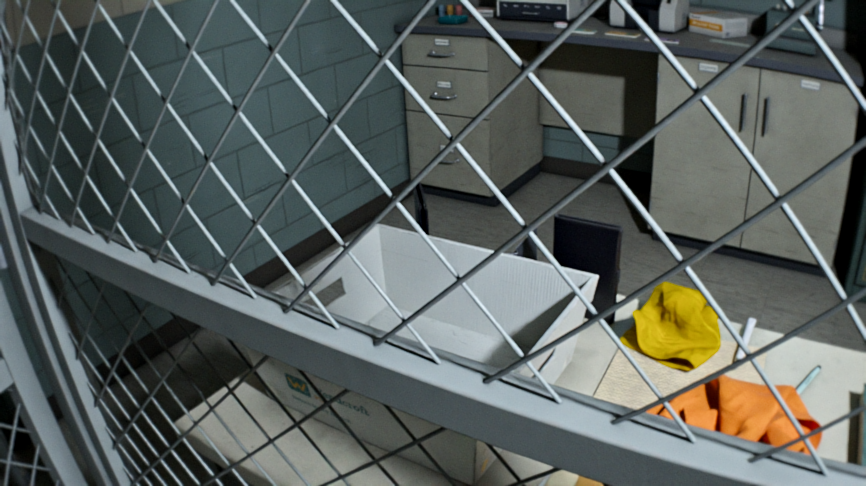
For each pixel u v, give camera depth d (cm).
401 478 70.6
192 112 227.1
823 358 82.0
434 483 69.7
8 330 72.4
